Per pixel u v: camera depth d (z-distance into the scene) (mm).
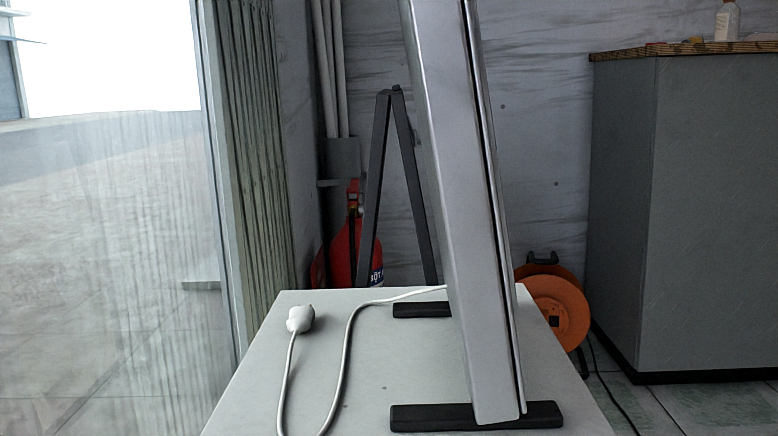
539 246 1691
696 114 1176
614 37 1545
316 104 1589
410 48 404
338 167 1533
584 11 1531
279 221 1053
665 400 1325
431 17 316
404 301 641
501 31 1547
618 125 1384
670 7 1524
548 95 1586
